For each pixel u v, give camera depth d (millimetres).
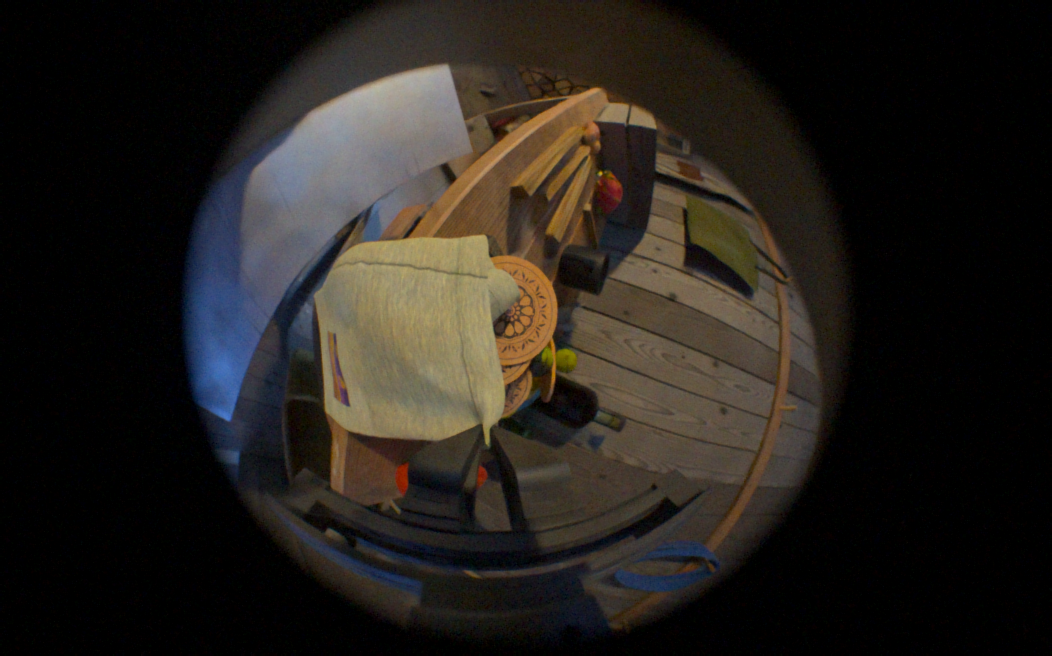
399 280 102
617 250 650
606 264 388
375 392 103
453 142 179
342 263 91
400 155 135
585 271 341
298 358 339
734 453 196
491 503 431
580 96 254
